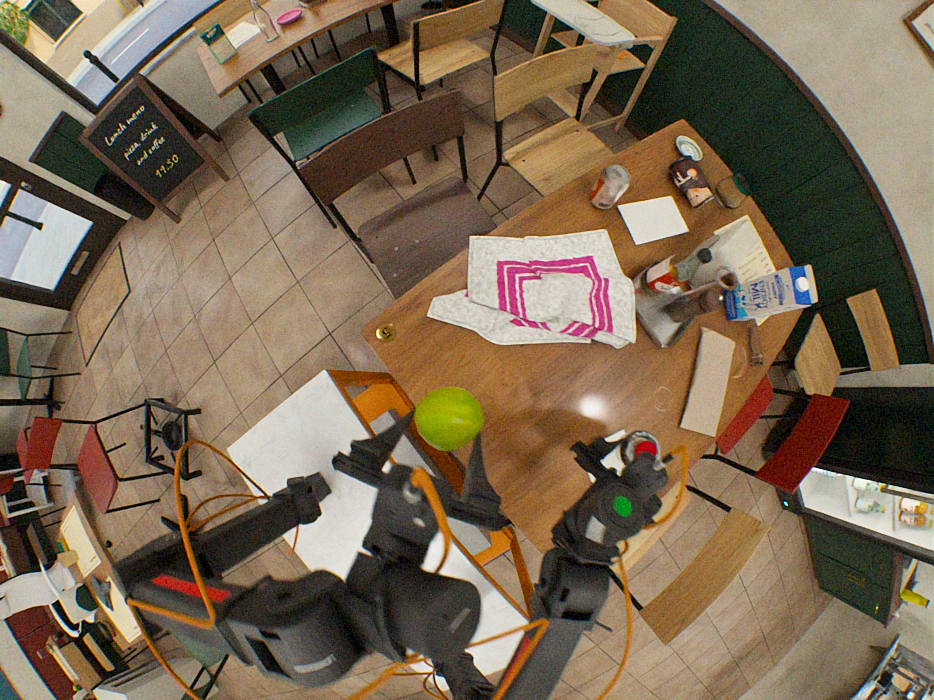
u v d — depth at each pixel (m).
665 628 0.581
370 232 0.969
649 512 0.350
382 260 0.961
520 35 1.459
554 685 0.214
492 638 0.238
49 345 1.363
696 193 0.614
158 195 1.216
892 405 0.629
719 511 1.330
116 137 0.771
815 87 0.445
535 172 0.985
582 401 0.638
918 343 0.479
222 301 1.419
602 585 0.258
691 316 0.637
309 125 1.009
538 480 0.626
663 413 0.635
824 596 1.221
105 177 1.042
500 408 0.637
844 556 0.871
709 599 0.559
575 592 0.251
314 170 0.657
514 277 0.631
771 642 1.208
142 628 0.120
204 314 1.414
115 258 1.448
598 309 0.626
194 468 1.351
